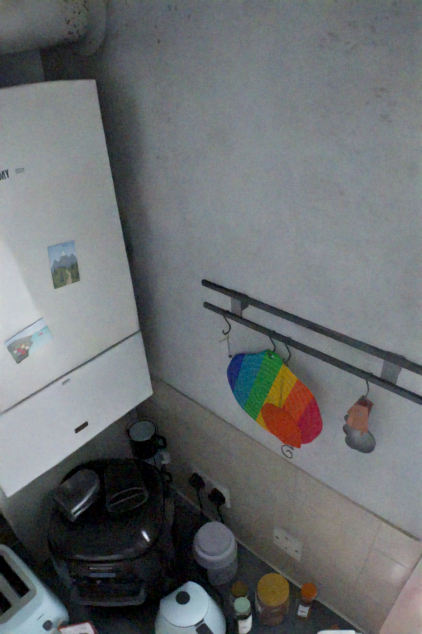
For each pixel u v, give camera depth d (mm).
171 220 856
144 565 1002
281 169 628
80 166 725
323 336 720
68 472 1151
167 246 904
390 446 728
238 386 904
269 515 1122
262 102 597
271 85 575
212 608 1010
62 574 1024
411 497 745
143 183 863
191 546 1325
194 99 677
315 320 716
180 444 1301
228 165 693
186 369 1086
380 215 556
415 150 486
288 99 568
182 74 669
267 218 688
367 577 942
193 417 1162
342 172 565
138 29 681
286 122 587
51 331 801
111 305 883
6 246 682
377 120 500
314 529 1002
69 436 928
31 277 733
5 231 672
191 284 907
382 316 624
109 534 987
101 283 845
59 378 859
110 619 1149
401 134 488
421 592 811
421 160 486
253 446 1018
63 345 832
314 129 564
